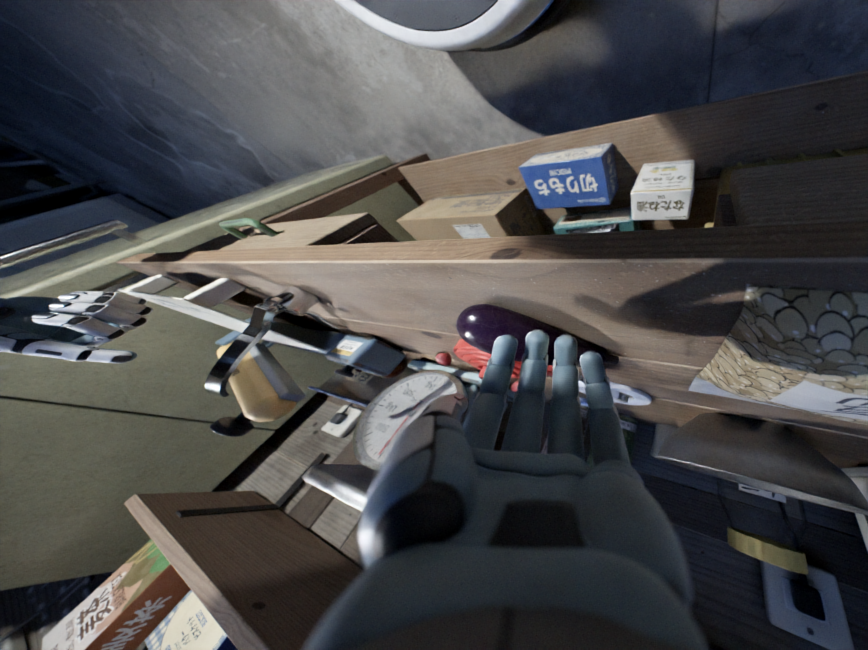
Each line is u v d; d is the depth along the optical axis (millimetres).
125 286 534
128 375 533
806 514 421
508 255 156
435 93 766
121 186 1847
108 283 510
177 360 584
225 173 1387
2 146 1633
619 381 315
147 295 387
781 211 146
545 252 148
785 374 133
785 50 524
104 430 514
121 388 527
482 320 182
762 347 128
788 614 342
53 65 1042
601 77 636
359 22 663
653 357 221
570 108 711
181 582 457
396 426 424
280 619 347
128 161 1531
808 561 383
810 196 151
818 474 234
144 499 505
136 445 545
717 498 457
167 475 581
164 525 453
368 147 999
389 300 268
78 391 489
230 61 840
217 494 595
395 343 475
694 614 372
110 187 1909
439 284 202
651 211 554
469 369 513
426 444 77
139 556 481
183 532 450
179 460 594
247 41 773
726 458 254
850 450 318
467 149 899
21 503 452
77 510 495
